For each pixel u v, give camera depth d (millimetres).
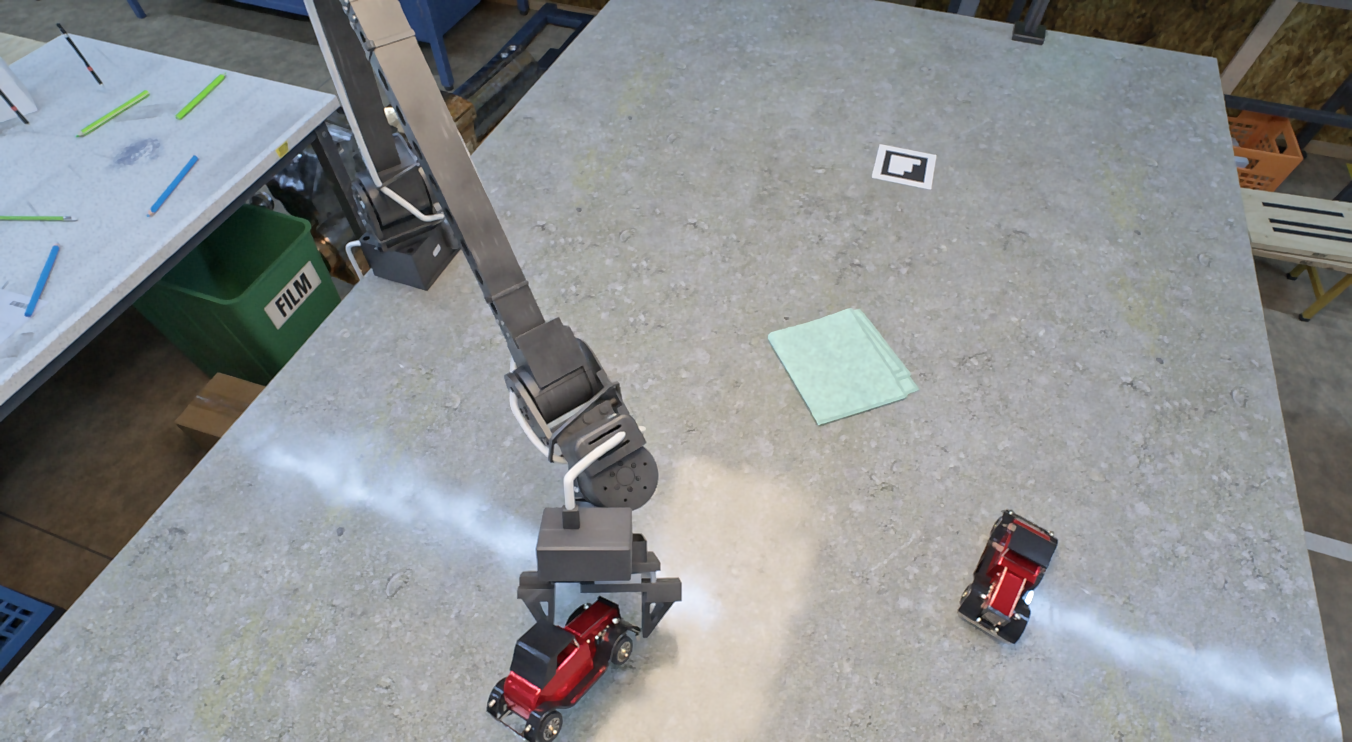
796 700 640
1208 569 716
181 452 1835
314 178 1719
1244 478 779
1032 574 662
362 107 703
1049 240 1012
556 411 591
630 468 543
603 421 547
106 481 1783
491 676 651
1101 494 767
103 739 619
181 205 1215
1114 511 755
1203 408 836
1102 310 930
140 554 721
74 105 1397
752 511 754
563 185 1082
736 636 675
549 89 1244
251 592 698
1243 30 2426
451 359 877
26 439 1858
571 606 691
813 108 1210
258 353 1667
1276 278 2233
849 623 682
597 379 624
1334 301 2174
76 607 688
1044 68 1292
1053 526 744
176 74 1467
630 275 965
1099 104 1222
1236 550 729
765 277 964
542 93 1236
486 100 2248
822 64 1297
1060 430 817
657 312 925
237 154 1303
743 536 736
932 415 829
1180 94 1241
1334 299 2179
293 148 1400
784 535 737
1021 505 759
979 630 678
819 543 732
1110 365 875
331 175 1534
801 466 787
